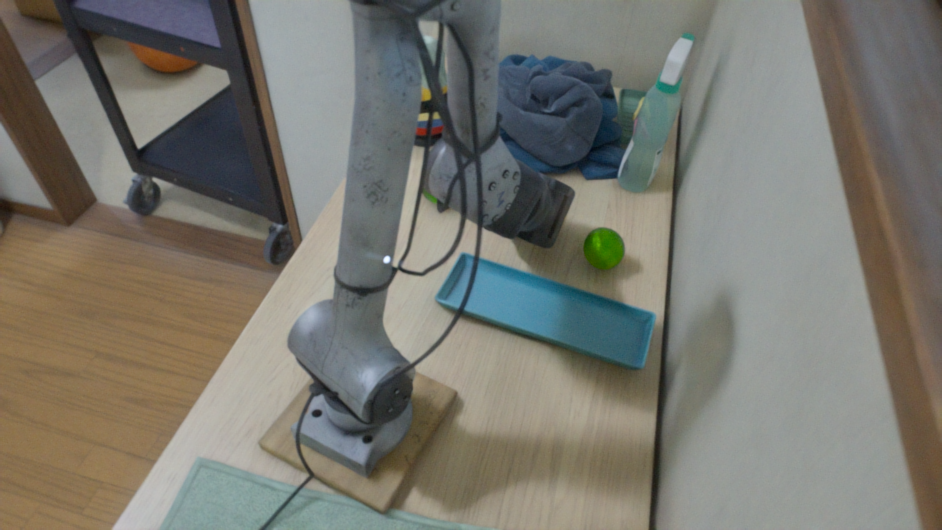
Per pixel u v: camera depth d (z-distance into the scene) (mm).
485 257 839
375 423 550
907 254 257
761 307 447
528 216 657
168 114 2406
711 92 868
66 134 2287
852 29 399
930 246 261
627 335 753
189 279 1847
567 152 942
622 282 821
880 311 257
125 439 1495
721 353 523
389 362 535
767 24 626
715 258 621
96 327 1712
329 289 785
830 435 301
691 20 1049
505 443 655
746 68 677
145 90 2509
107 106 1759
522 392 698
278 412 665
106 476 1432
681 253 817
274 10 1237
